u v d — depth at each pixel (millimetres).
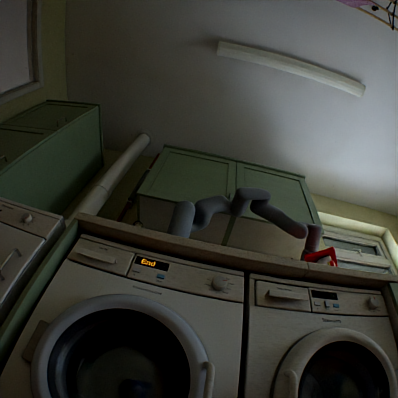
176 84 1904
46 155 1260
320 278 762
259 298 691
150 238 764
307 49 1528
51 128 1323
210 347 558
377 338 584
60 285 622
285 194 1646
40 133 1260
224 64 1737
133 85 1957
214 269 763
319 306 681
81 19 1603
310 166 2154
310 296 712
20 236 664
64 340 480
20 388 366
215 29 1571
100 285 652
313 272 746
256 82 1783
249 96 1867
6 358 422
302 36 1474
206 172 1713
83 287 635
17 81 2024
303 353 515
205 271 749
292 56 1591
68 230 731
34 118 1452
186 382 454
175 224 954
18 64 1898
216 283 694
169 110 2062
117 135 2300
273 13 1411
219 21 1526
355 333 561
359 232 2143
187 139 2215
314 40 1470
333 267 758
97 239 783
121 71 1887
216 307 656
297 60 1565
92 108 1668
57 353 450
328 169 2132
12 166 993
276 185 1723
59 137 1347
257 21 1476
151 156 2394
